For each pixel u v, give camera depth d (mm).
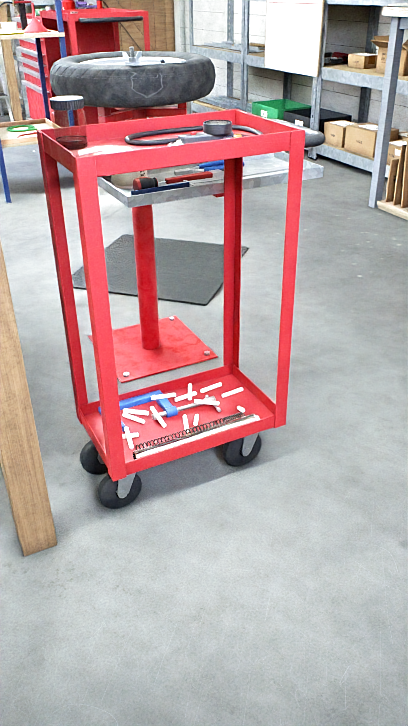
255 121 1252
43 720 1010
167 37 6152
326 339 2066
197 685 1057
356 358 1960
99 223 1030
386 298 2324
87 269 1066
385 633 1135
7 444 1155
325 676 1067
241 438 1480
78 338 1392
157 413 1455
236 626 1152
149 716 1013
